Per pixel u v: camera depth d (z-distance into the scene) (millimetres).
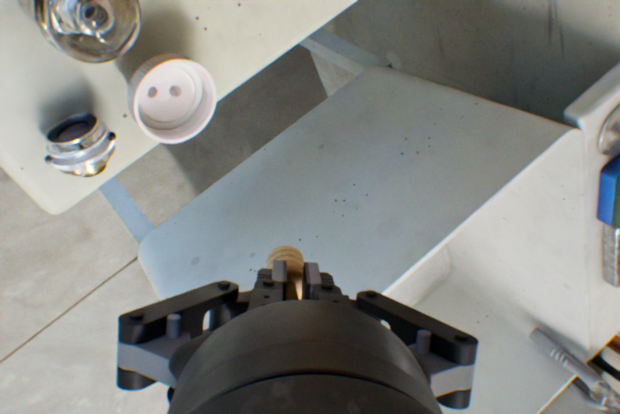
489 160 687
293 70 1517
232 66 559
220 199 823
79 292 1460
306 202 753
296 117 1591
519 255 997
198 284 722
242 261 722
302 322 150
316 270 284
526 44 858
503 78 950
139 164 1394
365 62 951
